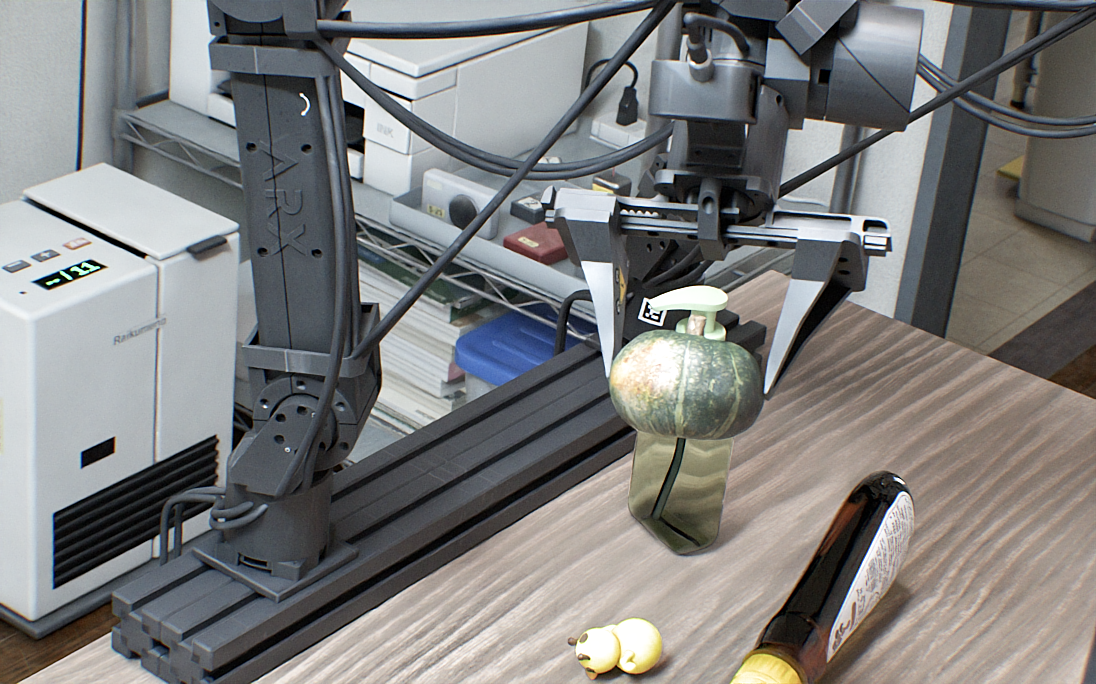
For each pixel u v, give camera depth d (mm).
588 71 2803
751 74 1062
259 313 1237
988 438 1636
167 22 2810
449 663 1328
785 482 1551
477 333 2602
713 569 1446
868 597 1363
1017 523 1534
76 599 2548
